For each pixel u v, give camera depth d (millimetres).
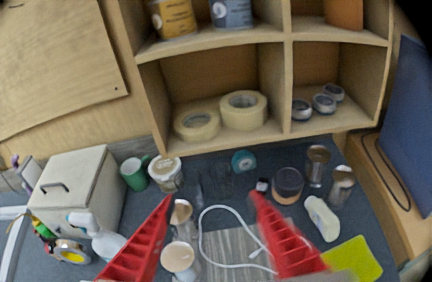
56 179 611
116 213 686
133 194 780
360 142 755
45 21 441
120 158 825
